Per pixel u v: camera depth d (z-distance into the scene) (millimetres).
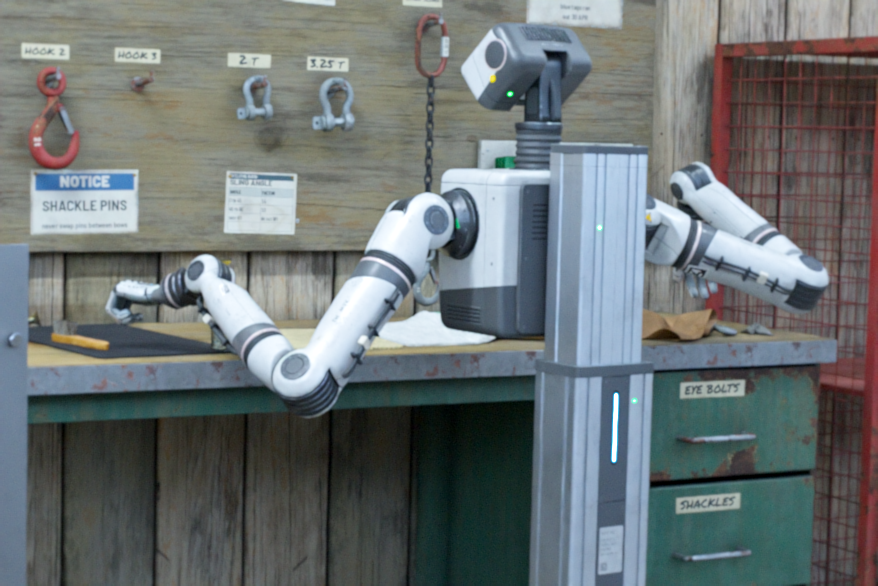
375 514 4012
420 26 3875
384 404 3358
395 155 3928
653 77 4212
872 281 3842
